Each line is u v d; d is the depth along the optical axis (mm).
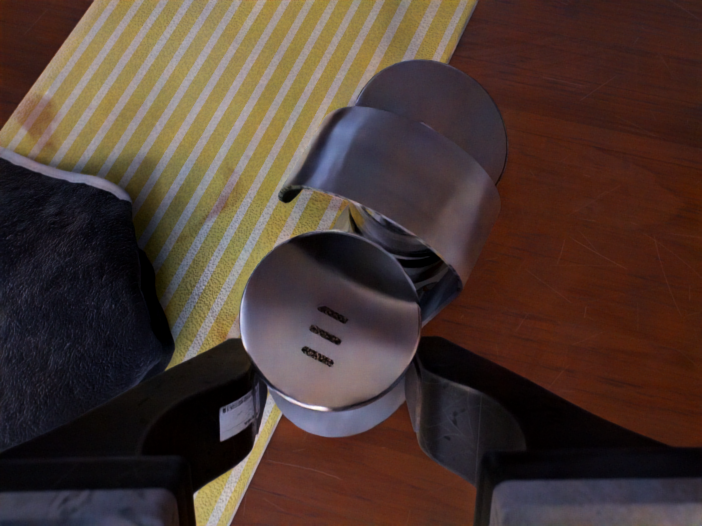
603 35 256
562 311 218
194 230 229
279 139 241
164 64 253
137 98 248
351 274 107
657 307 218
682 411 206
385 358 105
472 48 255
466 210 87
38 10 266
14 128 244
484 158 117
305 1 263
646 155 237
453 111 117
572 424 88
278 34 257
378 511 197
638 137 240
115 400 96
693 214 229
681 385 208
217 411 104
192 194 234
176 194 234
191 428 100
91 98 248
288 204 231
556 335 215
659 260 223
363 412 161
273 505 198
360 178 83
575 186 234
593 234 227
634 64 251
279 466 202
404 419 206
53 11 265
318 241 106
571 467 62
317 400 100
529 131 242
